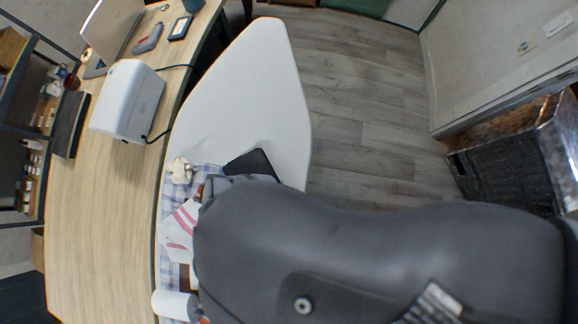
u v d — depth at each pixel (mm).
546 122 483
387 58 1511
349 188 1362
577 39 249
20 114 681
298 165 468
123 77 344
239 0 1581
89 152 458
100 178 448
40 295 803
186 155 466
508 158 779
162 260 426
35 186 735
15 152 679
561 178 470
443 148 1419
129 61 349
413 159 1399
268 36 515
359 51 1510
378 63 1500
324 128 1412
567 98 481
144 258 424
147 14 537
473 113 926
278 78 496
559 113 459
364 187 1365
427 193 1368
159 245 433
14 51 444
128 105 360
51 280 375
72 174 444
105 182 447
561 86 377
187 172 426
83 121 472
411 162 1396
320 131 1409
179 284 418
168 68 498
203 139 472
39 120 788
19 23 407
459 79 1051
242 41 512
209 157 466
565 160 445
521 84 526
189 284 420
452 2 965
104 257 414
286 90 492
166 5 538
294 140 476
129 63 348
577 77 303
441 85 1283
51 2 642
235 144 472
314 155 1386
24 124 726
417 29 1505
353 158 1389
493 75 723
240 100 486
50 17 685
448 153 1312
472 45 862
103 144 463
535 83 455
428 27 1392
